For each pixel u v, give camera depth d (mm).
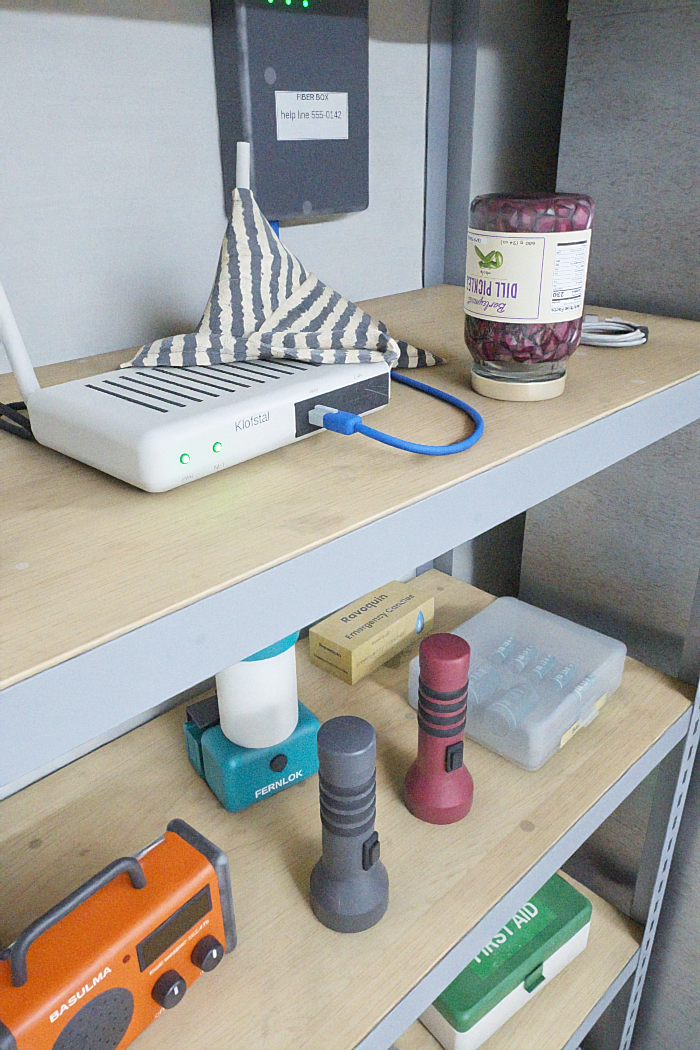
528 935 1005
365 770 596
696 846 1055
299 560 372
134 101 677
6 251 641
